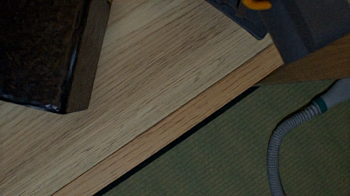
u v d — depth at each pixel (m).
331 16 0.253
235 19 0.401
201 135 1.285
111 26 0.497
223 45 0.506
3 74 0.345
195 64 0.503
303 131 1.309
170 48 0.502
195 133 1.284
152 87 0.499
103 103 0.494
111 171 0.492
